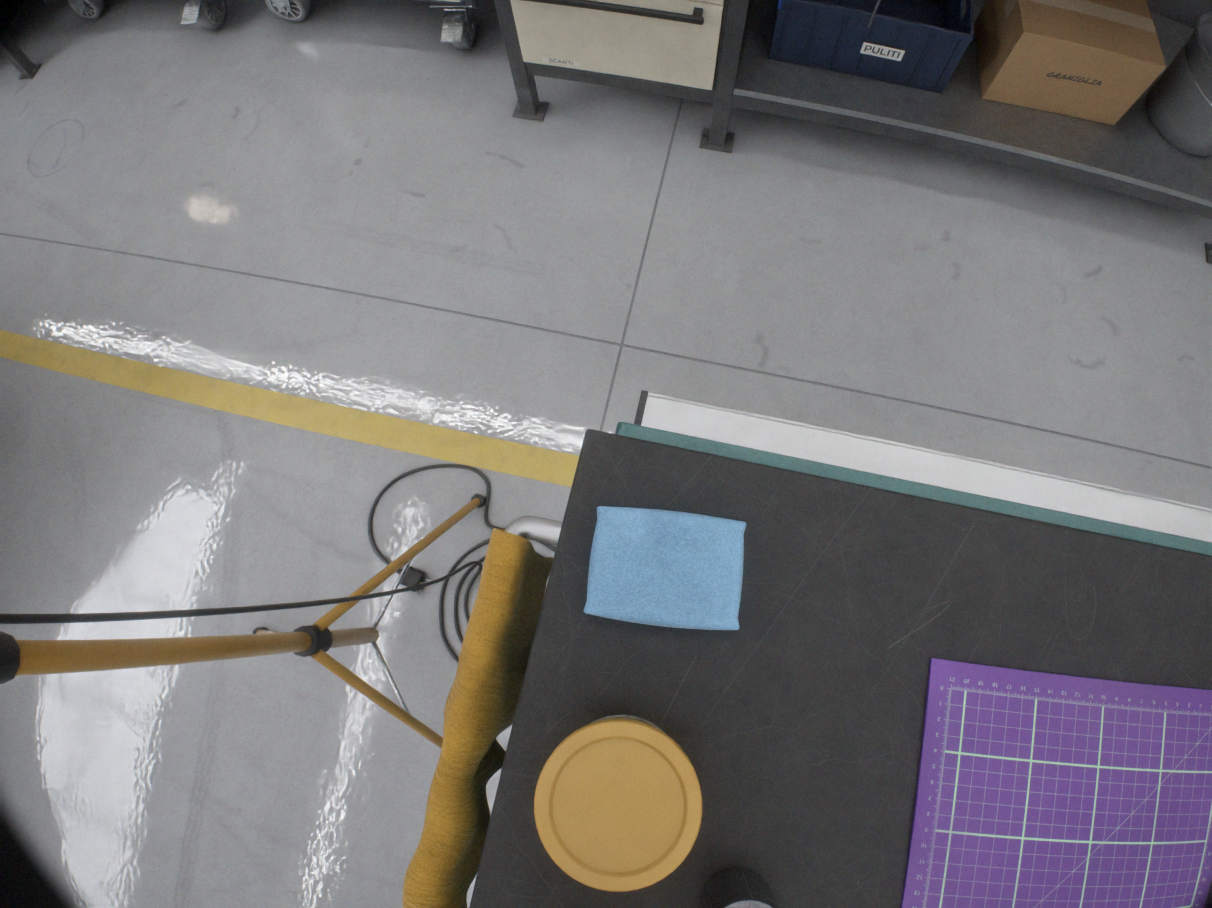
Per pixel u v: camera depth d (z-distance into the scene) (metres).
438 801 0.465
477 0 1.505
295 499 1.351
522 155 1.581
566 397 1.410
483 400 1.409
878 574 0.428
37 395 1.421
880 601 0.423
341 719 1.231
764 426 0.493
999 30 1.312
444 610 1.289
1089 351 1.434
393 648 1.269
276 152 1.597
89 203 1.570
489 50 1.678
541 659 0.415
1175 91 1.280
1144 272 1.491
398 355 1.439
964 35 1.229
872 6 1.459
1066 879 0.370
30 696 1.229
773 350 1.437
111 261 1.518
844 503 0.441
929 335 1.445
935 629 0.418
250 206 1.553
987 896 0.369
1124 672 0.407
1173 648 0.411
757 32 1.440
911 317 1.457
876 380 1.416
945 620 0.419
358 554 1.320
